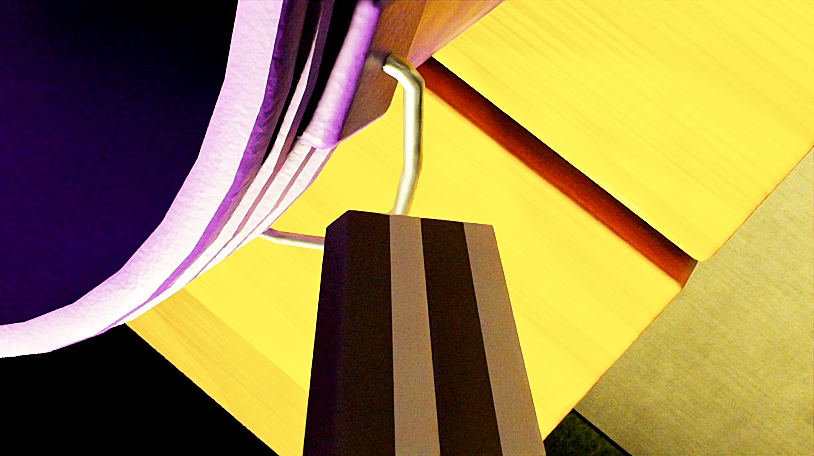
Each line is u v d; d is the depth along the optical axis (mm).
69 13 301
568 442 1291
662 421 1218
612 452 1267
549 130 323
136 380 1609
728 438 1188
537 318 351
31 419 1753
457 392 77
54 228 229
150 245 162
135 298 168
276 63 140
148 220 219
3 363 1743
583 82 312
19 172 250
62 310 177
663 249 331
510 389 79
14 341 186
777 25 282
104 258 203
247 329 414
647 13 296
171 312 872
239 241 180
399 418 74
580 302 342
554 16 308
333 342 82
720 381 1165
